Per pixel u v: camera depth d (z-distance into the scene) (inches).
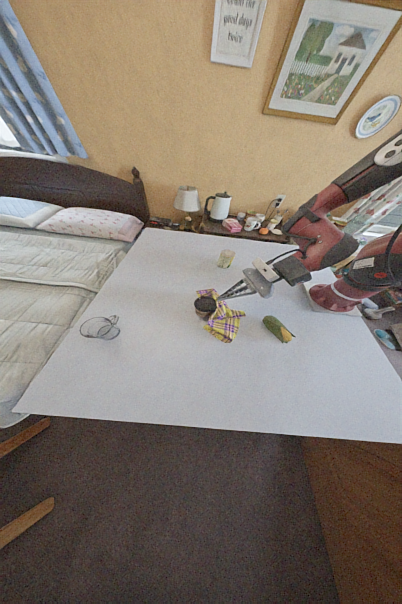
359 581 23.89
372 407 18.04
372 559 22.91
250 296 27.32
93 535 27.98
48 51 28.37
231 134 36.60
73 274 35.85
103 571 25.96
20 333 27.89
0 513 28.50
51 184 49.02
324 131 34.97
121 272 28.06
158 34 26.09
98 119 36.02
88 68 29.72
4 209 45.08
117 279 26.90
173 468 34.05
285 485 34.02
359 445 26.29
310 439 35.67
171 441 36.74
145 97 32.46
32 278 34.66
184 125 35.83
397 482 21.45
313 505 32.60
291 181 44.64
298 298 28.12
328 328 24.55
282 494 33.16
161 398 16.67
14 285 34.45
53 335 29.08
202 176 45.23
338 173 42.01
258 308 25.77
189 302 25.21
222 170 43.46
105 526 28.68
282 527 30.47
